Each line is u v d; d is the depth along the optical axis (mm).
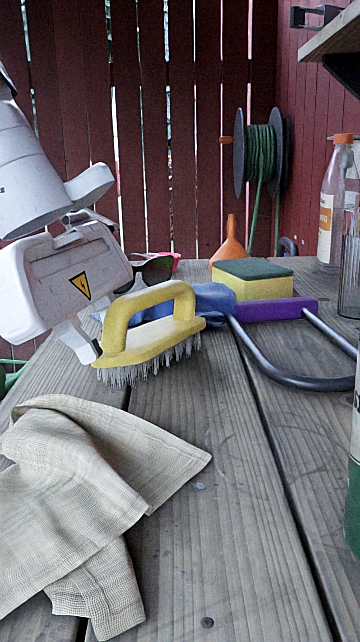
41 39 2168
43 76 2211
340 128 1374
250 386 500
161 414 447
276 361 556
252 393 484
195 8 2139
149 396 482
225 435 411
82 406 415
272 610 252
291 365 544
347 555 285
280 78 2127
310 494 337
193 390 492
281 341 615
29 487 345
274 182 2031
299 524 310
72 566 270
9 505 309
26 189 438
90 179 455
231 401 468
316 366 540
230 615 250
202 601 258
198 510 325
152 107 2255
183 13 2145
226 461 376
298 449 389
